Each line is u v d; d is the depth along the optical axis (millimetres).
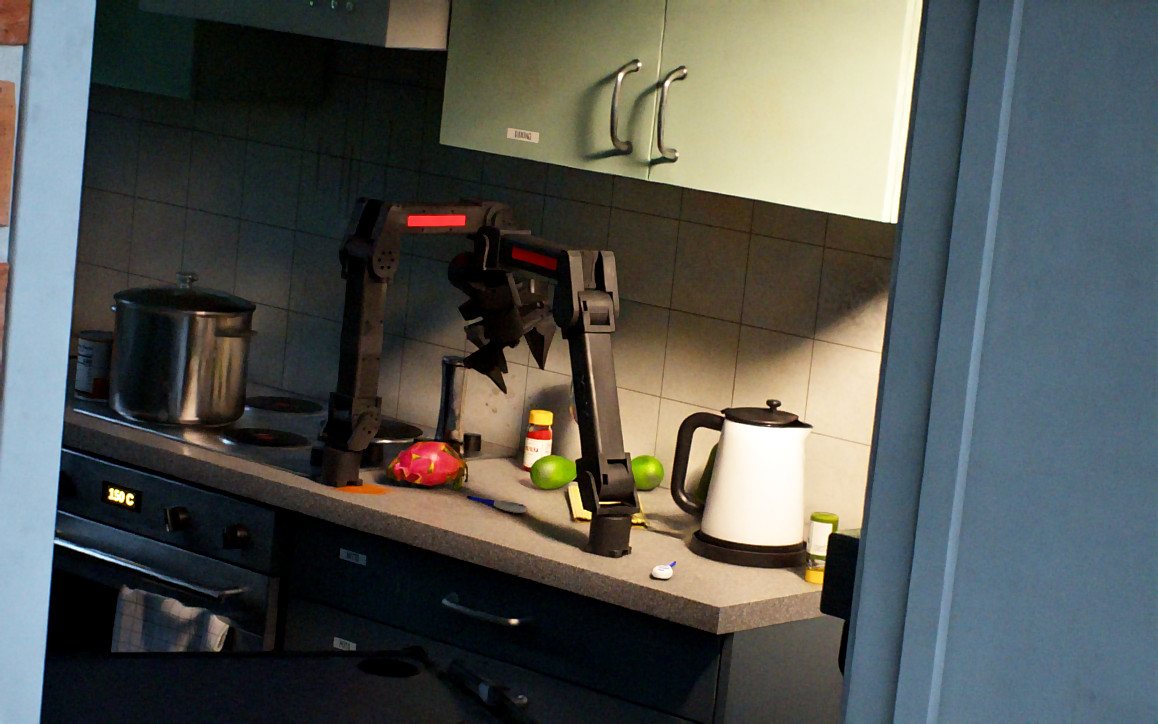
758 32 4717
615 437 4727
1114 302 2033
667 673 4564
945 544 2113
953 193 2110
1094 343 2044
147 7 5400
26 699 1222
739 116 4748
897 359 2146
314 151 5805
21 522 1205
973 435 2108
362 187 5728
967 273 2091
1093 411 2047
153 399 5351
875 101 4584
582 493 4712
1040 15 2059
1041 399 2072
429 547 4809
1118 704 2044
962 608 2121
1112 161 2029
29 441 1201
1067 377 2058
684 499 4840
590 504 4695
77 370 5579
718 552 4745
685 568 4678
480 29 5085
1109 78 2027
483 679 3242
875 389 5002
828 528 4647
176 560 5185
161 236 6090
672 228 5258
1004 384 2090
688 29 4805
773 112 4706
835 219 5038
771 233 5124
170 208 6070
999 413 2094
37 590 1217
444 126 5146
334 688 3231
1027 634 2088
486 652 4796
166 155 6070
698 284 5228
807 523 5103
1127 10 2017
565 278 4743
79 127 1193
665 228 5268
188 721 3056
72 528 5353
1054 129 2056
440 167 5599
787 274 5106
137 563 5173
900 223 2147
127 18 5642
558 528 4876
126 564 5178
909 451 2143
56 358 1204
